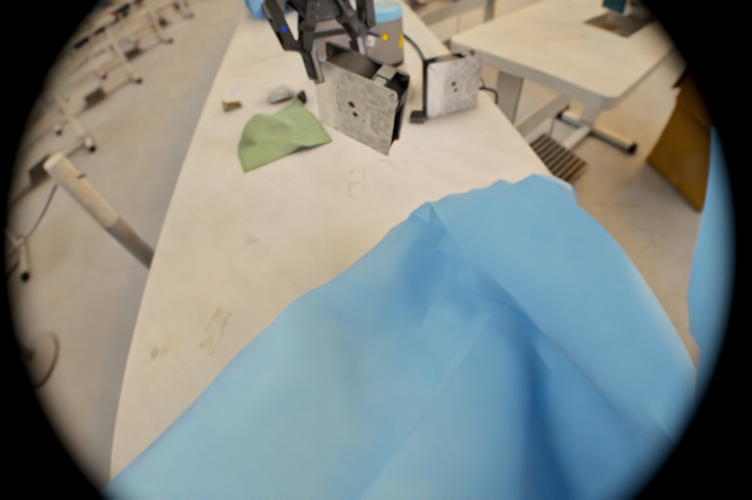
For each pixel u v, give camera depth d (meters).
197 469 0.205
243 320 0.460
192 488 0.196
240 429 0.227
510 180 0.567
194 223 0.596
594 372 0.205
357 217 0.556
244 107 0.850
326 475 0.217
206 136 0.785
